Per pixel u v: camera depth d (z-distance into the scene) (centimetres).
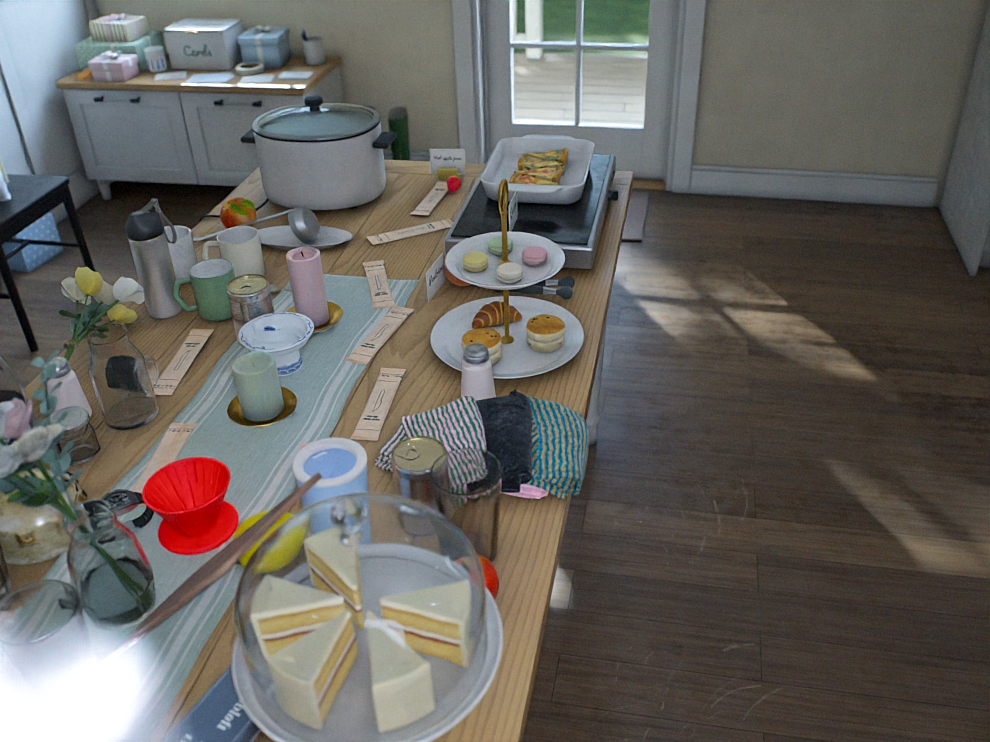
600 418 268.0
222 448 141.1
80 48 382.4
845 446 254.1
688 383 281.2
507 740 98.3
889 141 370.4
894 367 285.0
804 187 386.6
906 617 204.2
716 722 183.9
